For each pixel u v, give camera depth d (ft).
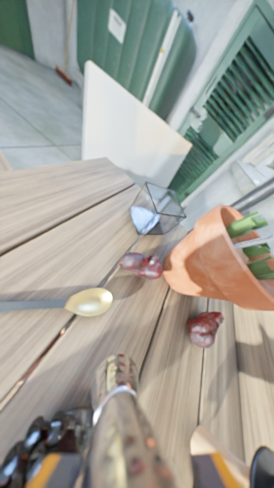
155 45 4.253
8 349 0.328
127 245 0.701
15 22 5.180
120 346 0.462
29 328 0.365
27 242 0.481
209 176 5.625
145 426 0.185
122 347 0.464
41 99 5.104
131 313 0.539
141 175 4.866
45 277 0.440
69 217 0.599
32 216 0.507
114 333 0.471
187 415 0.476
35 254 0.455
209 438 0.405
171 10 3.763
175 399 0.479
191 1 4.555
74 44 6.579
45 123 4.569
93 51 4.978
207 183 5.845
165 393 0.471
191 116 4.589
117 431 0.172
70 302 0.423
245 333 0.793
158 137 3.992
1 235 0.427
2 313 0.351
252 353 0.704
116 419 0.190
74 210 0.623
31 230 0.482
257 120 4.018
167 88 4.887
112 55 4.790
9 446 0.270
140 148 4.066
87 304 0.462
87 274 0.518
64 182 0.669
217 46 3.450
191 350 0.611
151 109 5.375
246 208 1.779
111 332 0.467
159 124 3.717
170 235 0.972
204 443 0.397
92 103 2.911
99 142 3.553
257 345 0.711
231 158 4.895
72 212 0.612
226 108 4.148
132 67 4.820
